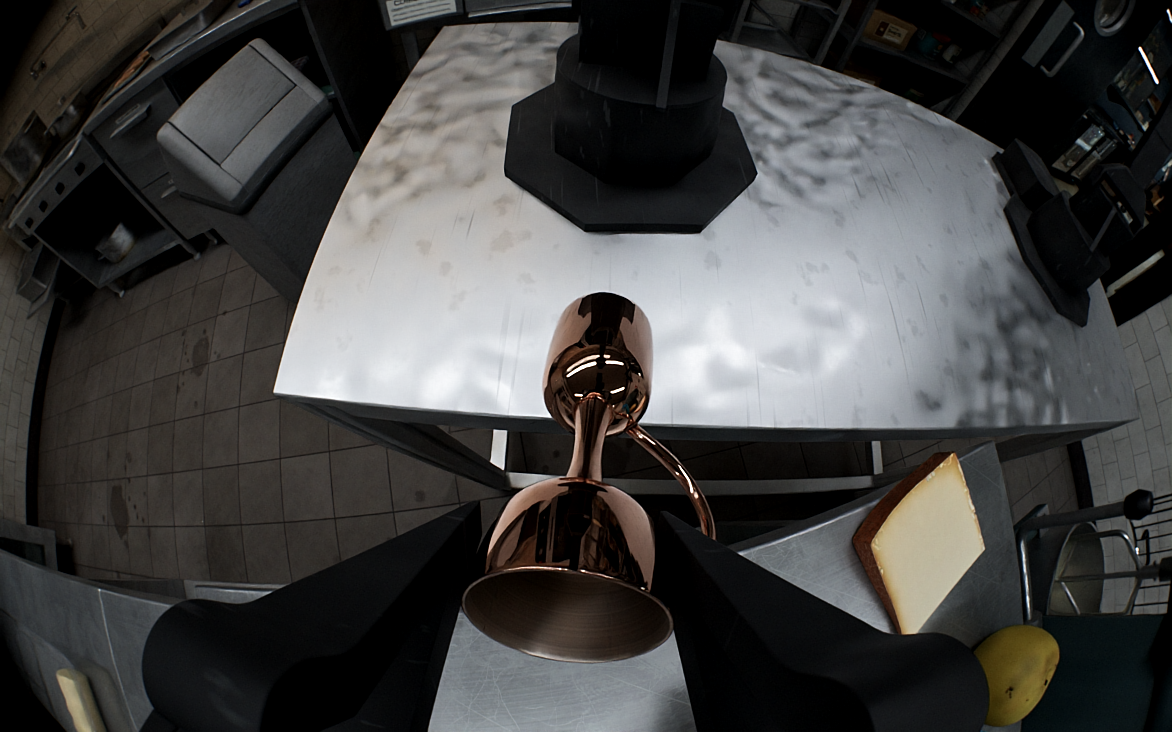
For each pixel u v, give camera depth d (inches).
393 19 28.05
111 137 19.44
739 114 14.07
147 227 41.64
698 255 11.40
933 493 9.50
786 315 11.03
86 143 16.98
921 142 15.71
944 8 51.31
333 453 41.60
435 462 21.34
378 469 41.75
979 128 43.02
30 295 23.07
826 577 9.32
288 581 35.51
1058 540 18.10
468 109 12.89
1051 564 17.20
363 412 10.33
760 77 15.42
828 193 13.04
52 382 33.84
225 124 20.79
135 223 39.12
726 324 10.74
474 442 44.07
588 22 8.28
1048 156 78.82
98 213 34.12
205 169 20.40
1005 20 39.56
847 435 11.20
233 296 46.59
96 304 41.96
